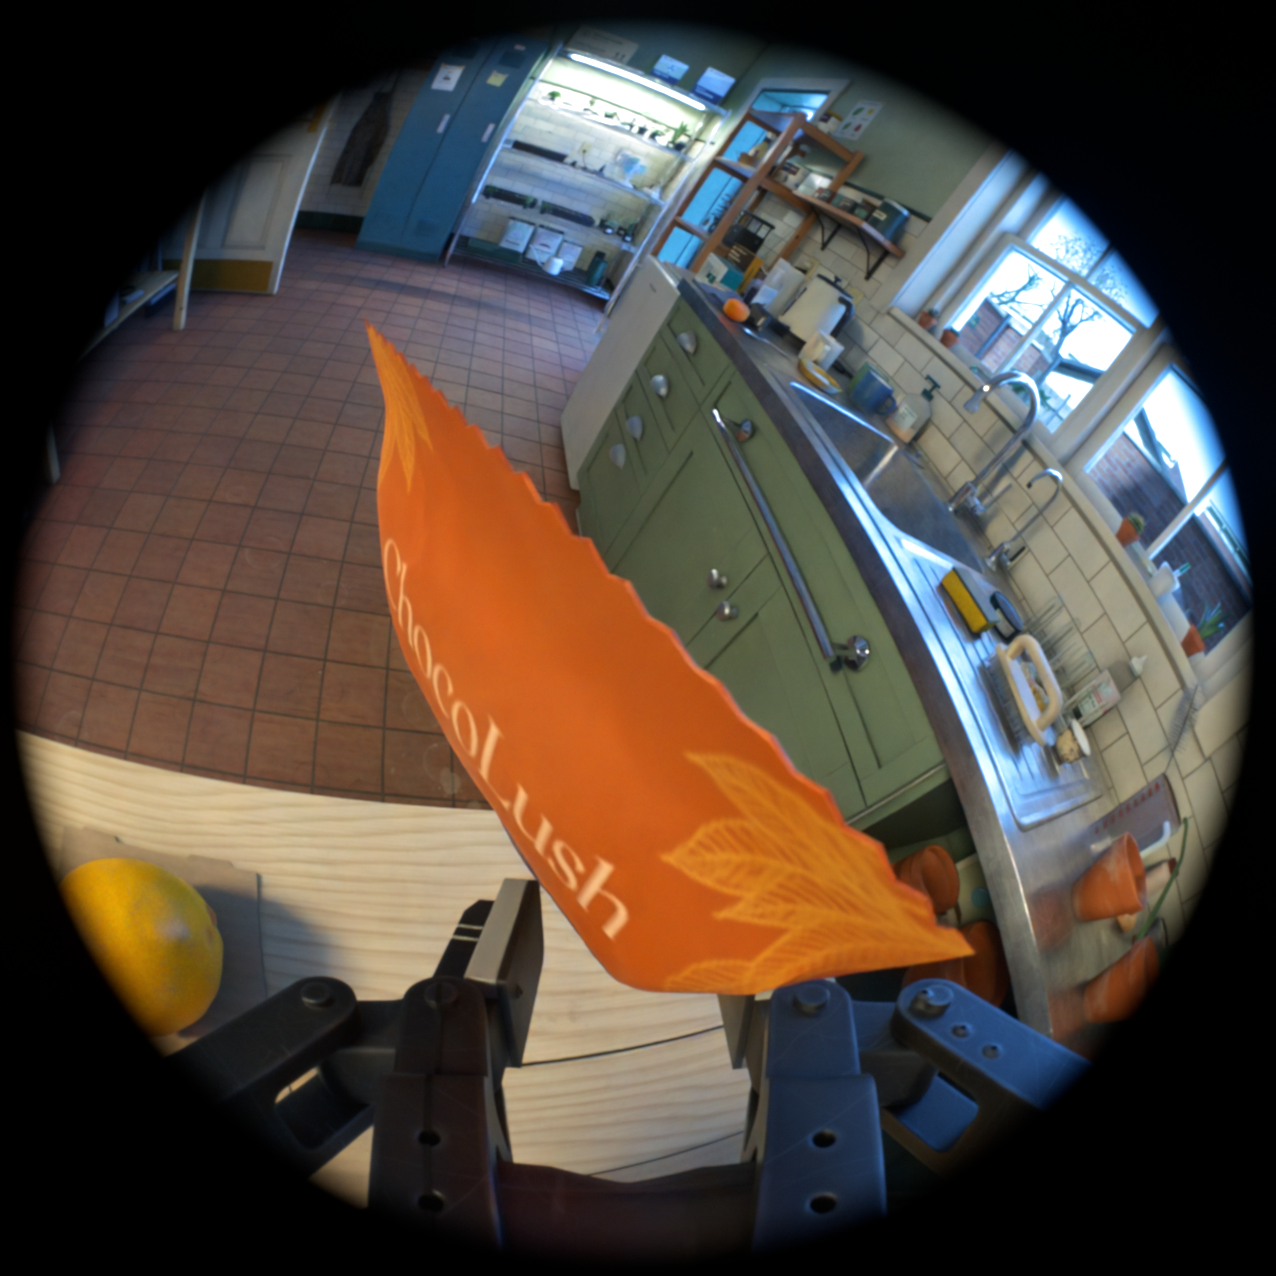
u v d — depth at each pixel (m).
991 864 0.476
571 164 2.577
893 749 0.663
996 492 1.073
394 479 0.061
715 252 1.753
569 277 3.284
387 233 2.610
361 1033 0.059
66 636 0.802
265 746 1.005
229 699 1.011
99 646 0.858
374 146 2.278
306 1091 0.054
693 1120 0.219
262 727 1.023
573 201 3.054
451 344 2.307
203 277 1.686
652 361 1.446
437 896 0.246
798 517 0.881
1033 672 0.686
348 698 1.173
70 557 0.887
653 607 1.264
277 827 0.223
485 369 2.285
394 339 2.135
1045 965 0.385
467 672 0.052
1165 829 0.447
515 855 0.279
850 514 0.742
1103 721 0.789
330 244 2.585
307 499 1.426
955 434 1.180
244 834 0.212
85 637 0.840
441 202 2.536
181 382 1.400
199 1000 0.124
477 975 0.073
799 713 0.817
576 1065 0.220
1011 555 1.034
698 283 1.268
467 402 2.064
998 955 0.640
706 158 2.521
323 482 1.488
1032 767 0.600
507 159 2.665
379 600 1.363
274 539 1.294
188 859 0.185
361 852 0.240
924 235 1.193
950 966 0.593
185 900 0.142
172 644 0.987
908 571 0.703
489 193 2.588
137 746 0.821
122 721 0.822
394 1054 0.057
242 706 1.021
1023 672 0.679
